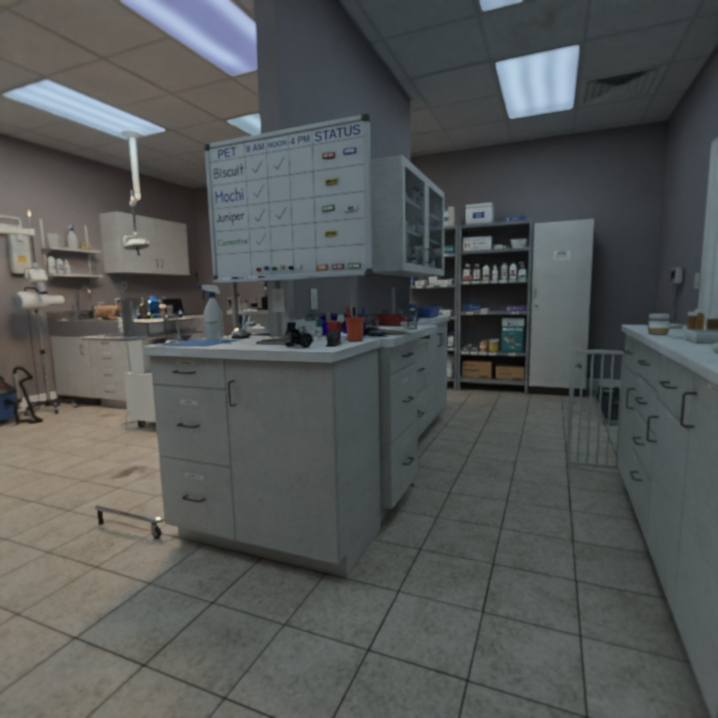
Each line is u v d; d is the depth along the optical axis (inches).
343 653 56.28
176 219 258.76
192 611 64.48
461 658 55.10
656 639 57.41
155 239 230.62
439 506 94.68
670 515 58.62
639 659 54.37
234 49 120.32
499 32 115.08
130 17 105.67
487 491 101.35
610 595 65.88
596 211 190.80
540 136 192.69
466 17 108.34
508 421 156.02
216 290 86.54
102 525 89.83
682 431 54.81
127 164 218.88
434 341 142.41
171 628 61.23
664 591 60.07
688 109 150.36
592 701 48.95
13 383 183.18
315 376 65.13
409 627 60.43
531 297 190.10
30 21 106.10
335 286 105.83
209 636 59.62
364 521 77.52
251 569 74.16
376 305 130.89
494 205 206.09
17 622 63.04
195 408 74.91
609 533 82.70
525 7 105.20
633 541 79.89
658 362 68.36
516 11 106.62
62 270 195.60
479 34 115.85
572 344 186.46
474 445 132.20
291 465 68.95
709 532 44.57
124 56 122.61
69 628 61.66
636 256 187.47
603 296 194.17
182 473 78.15
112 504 99.02
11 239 178.00
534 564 73.79
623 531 83.28
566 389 191.57
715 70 125.41
